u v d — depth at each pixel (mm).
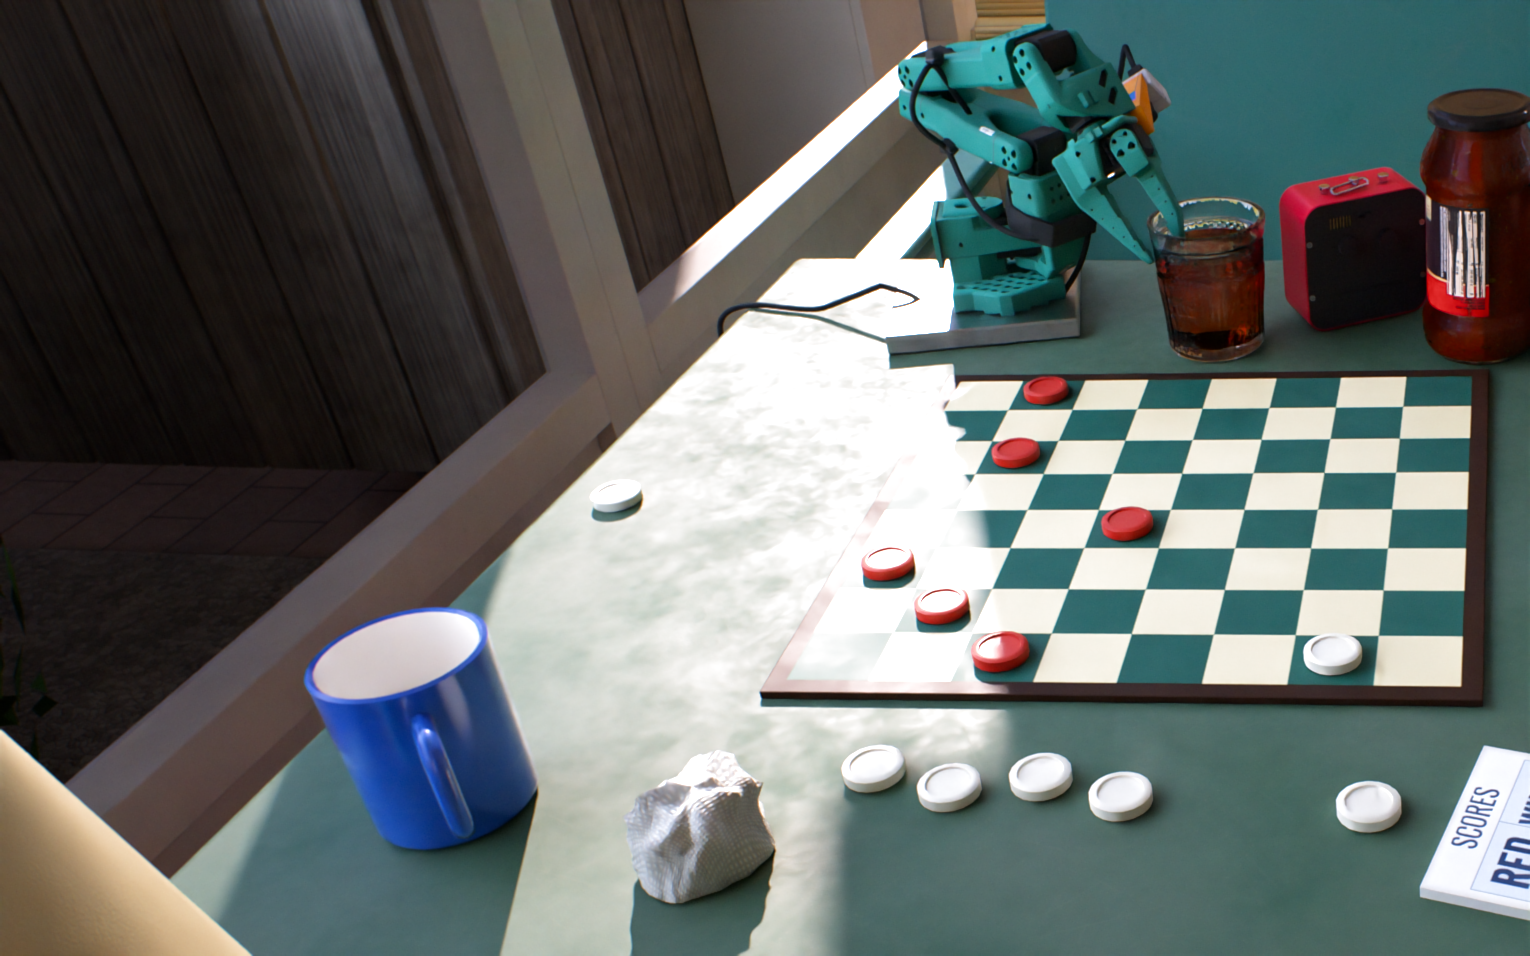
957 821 876
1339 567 1044
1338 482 1131
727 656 1015
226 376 2524
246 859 889
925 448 1208
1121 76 1371
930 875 843
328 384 2498
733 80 2920
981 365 1328
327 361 2476
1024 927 808
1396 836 844
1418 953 778
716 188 2991
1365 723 921
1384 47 2121
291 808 921
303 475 2841
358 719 834
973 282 1378
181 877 880
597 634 1043
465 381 2458
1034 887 831
